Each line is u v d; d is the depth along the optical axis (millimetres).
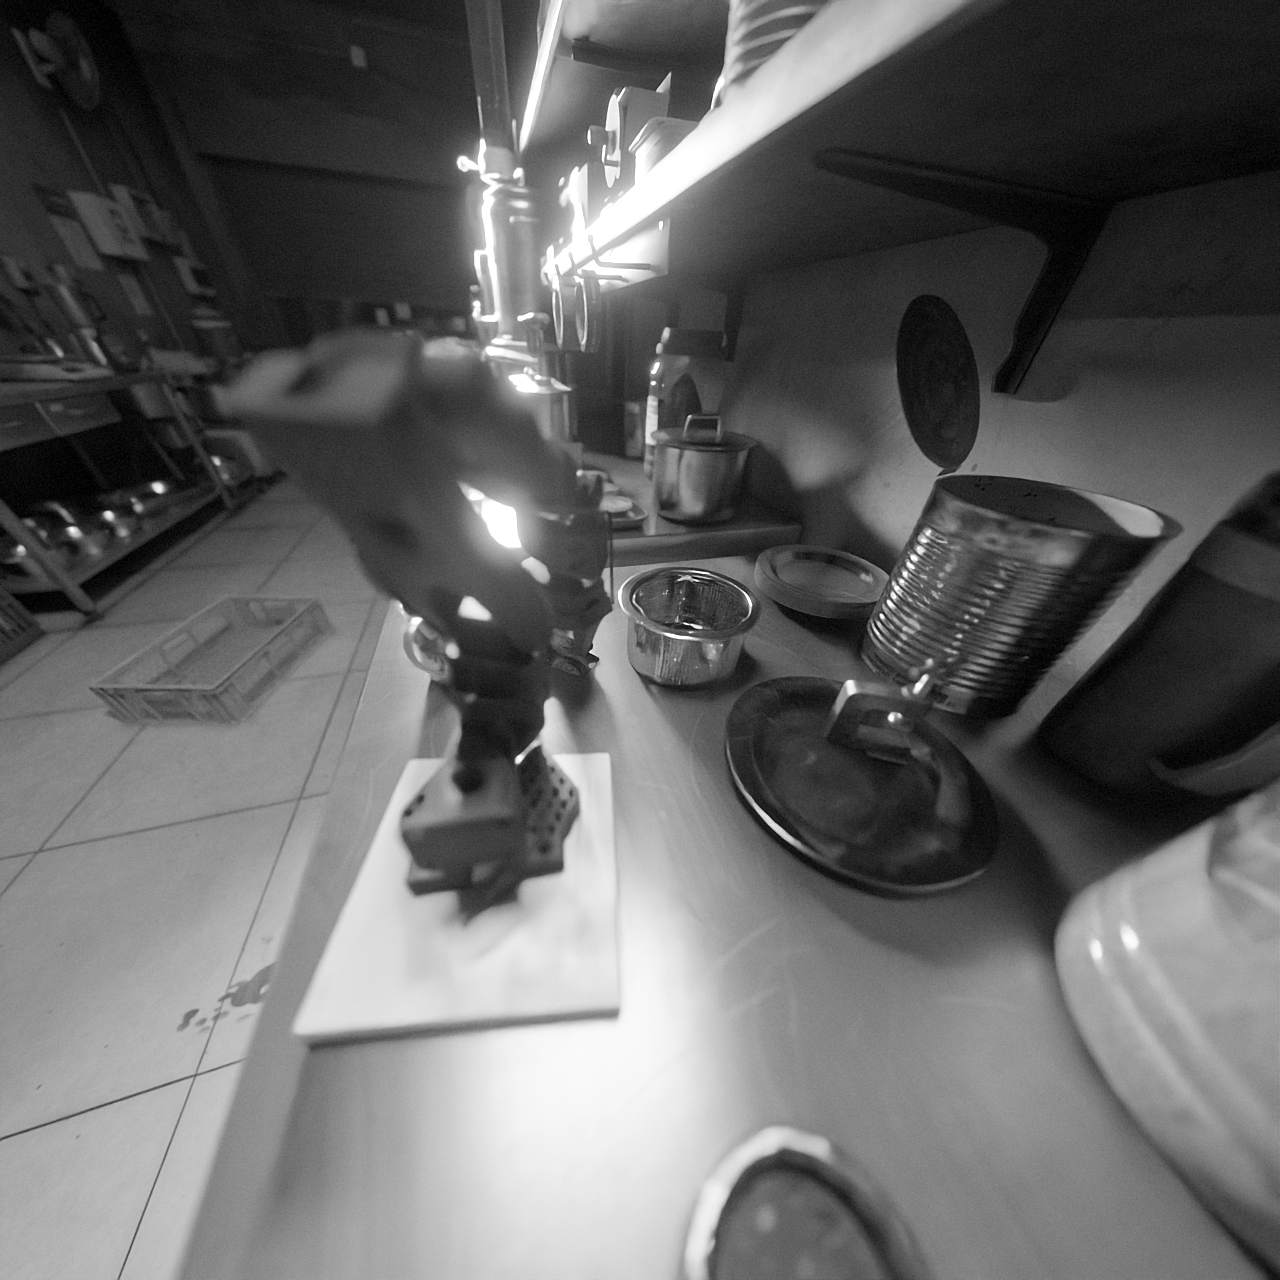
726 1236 141
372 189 4320
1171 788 294
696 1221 136
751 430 889
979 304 456
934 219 417
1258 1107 142
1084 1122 178
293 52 3741
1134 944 183
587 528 273
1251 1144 144
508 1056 188
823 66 201
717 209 419
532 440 165
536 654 233
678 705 373
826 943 228
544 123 943
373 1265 145
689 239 546
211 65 3668
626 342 1560
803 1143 150
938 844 267
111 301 2958
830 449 688
